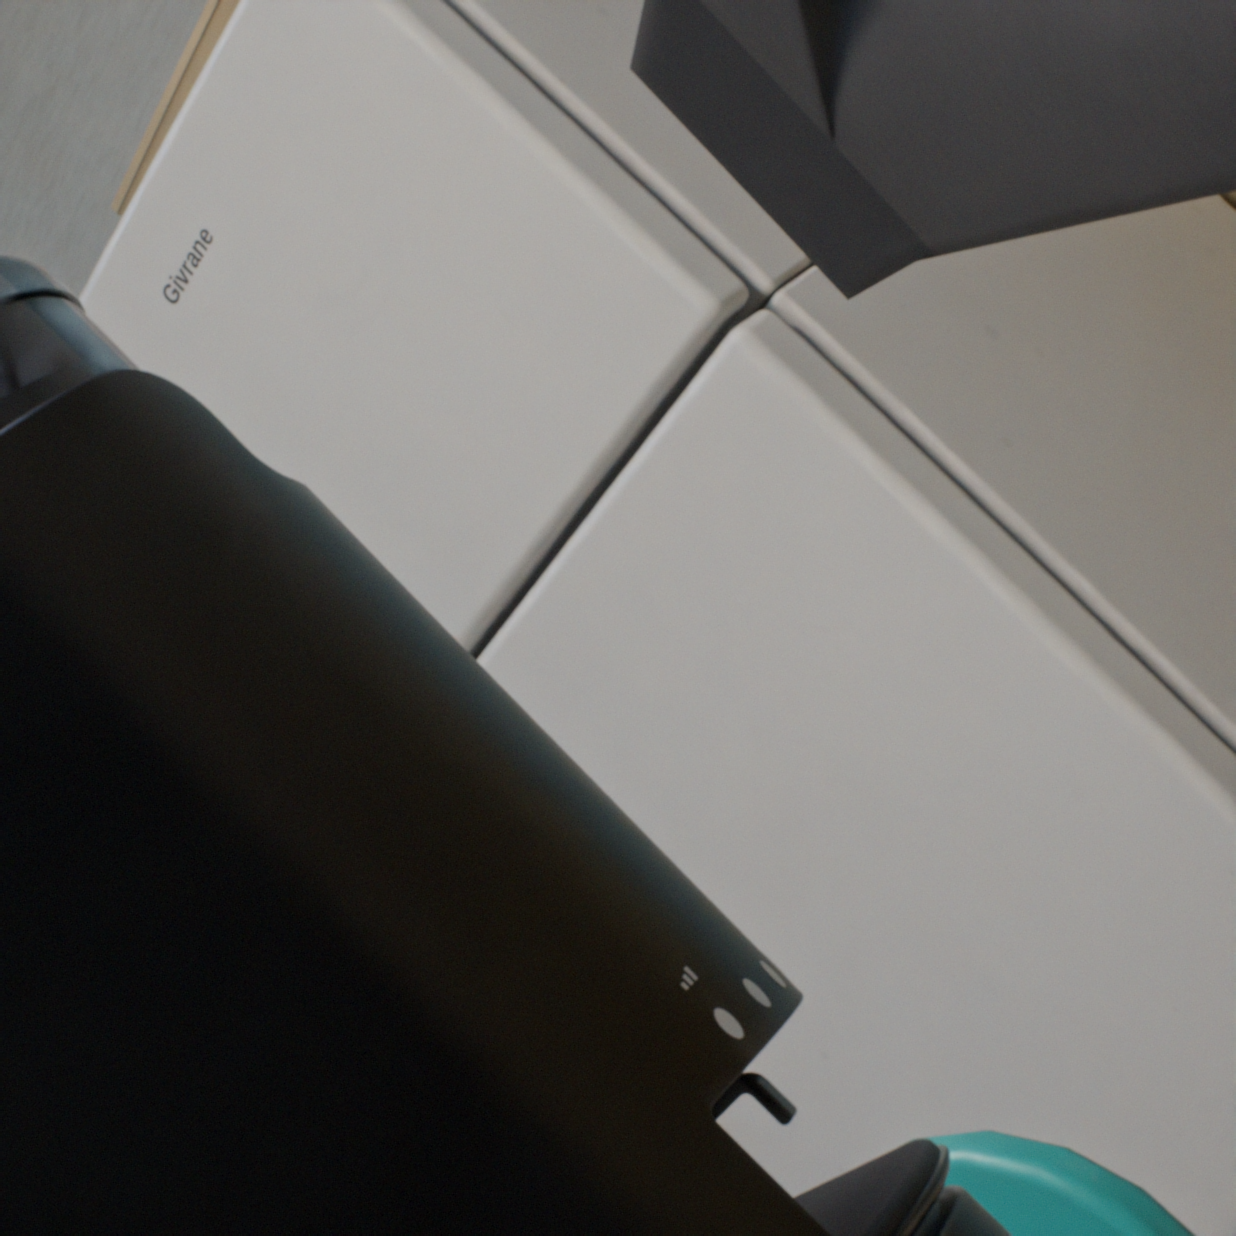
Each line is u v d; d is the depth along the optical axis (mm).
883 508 1871
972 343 1994
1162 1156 1983
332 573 267
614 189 1898
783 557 1932
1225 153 61
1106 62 64
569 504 2014
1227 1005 1896
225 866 246
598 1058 248
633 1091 248
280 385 2109
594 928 255
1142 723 1840
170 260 2114
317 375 2085
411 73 1920
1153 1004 1929
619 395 1946
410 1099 243
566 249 1916
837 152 86
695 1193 245
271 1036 242
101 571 252
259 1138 240
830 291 1948
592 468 1988
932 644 1898
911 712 1932
